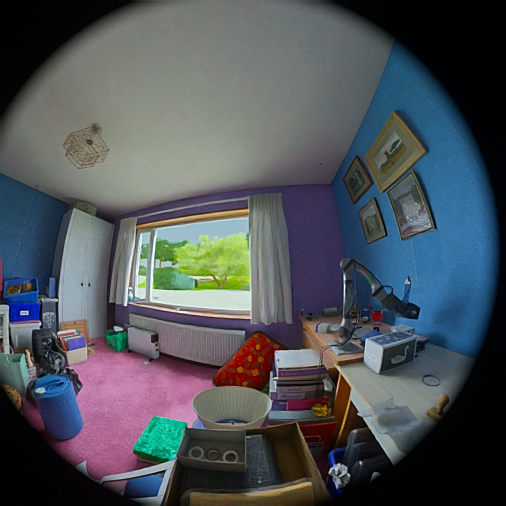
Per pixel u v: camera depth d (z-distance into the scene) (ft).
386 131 1.733
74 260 5.341
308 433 1.296
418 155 1.253
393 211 2.241
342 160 4.120
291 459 0.790
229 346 5.005
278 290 5.052
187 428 0.978
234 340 5.029
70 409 1.163
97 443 1.025
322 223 5.377
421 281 1.591
